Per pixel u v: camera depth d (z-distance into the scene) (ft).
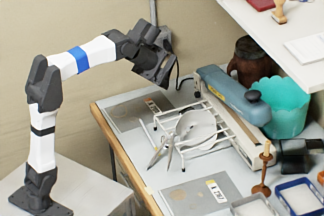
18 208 7.778
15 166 9.386
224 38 9.555
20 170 8.201
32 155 7.407
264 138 8.256
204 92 8.895
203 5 9.169
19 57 8.601
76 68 7.126
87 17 8.655
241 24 7.531
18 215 7.705
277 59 7.031
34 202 7.596
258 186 7.957
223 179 8.132
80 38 8.766
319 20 7.432
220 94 8.417
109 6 8.687
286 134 8.523
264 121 7.866
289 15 7.525
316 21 7.421
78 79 9.054
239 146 8.302
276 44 7.162
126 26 8.914
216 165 8.303
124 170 9.263
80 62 7.118
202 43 9.466
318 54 6.963
